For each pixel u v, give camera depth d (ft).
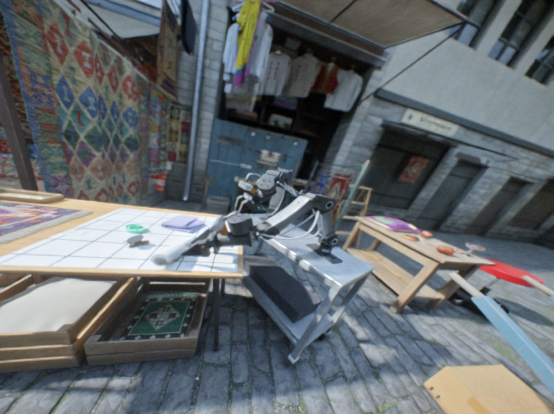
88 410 2.007
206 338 3.034
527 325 5.051
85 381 2.234
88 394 2.130
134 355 2.434
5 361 2.100
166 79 6.913
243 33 4.929
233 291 4.213
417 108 10.318
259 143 9.888
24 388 2.084
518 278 4.465
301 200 1.987
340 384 2.726
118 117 5.128
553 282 8.873
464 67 9.853
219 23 7.406
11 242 1.642
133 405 2.109
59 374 2.255
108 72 4.444
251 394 2.419
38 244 1.681
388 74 9.372
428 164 12.676
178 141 9.028
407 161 12.263
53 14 3.052
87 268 1.504
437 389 2.751
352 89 9.588
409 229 5.389
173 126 8.694
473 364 3.513
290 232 3.473
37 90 3.049
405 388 2.857
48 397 2.048
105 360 2.378
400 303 4.425
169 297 3.597
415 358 3.387
